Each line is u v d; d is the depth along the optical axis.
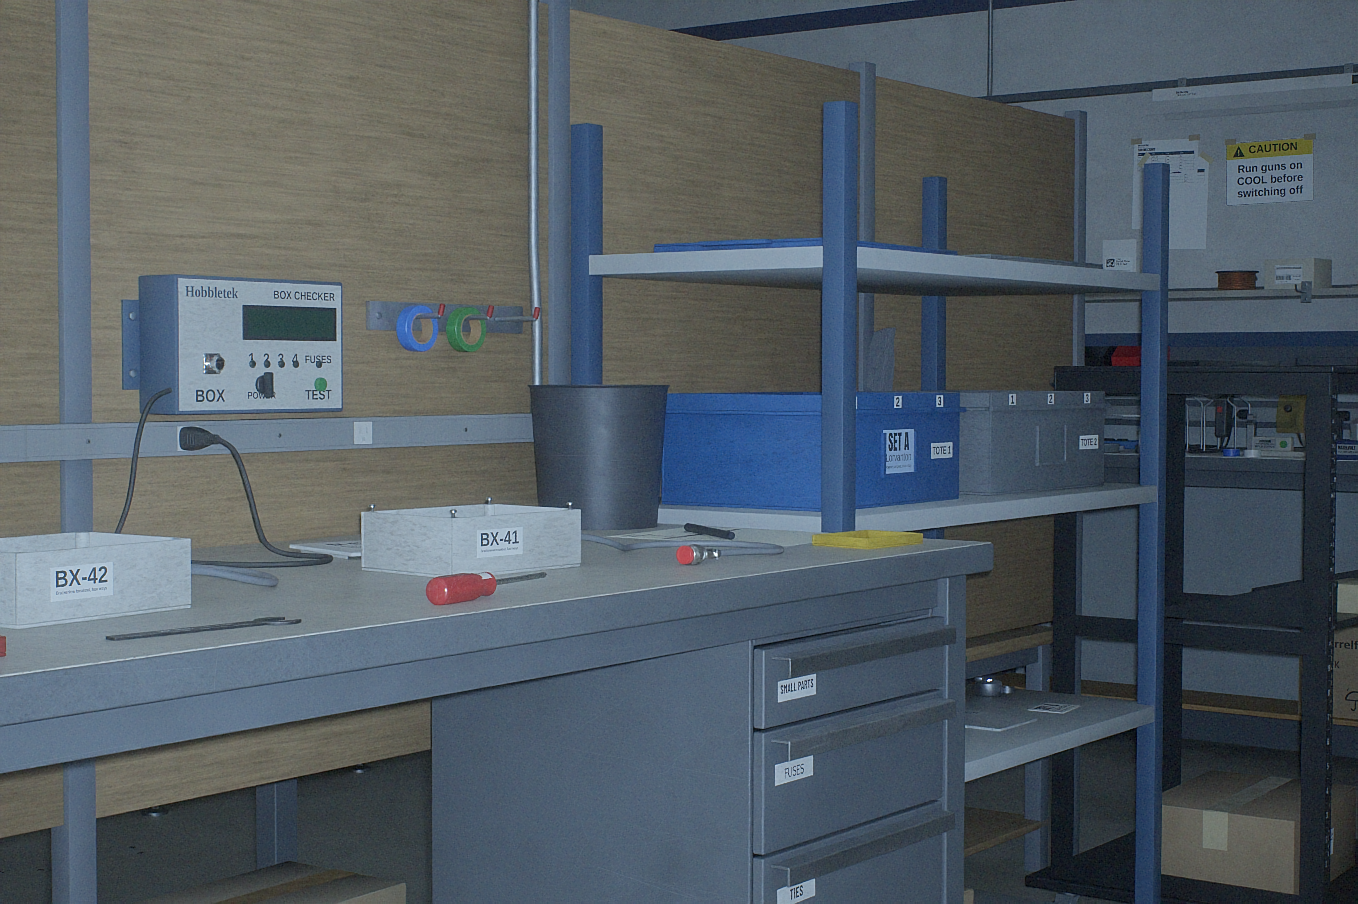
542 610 2.026
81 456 2.454
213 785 2.688
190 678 1.679
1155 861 3.814
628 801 2.518
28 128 2.437
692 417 3.173
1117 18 6.492
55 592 1.838
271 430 2.691
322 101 2.807
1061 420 3.635
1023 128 4.414
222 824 5.183
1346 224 6.086
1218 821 3.952
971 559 2.711
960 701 2.760
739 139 3.585
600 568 2.379
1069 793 4.072
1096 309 6.566
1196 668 6.407
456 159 3.020
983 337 4.298
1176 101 5.975
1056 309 4.559
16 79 2.422
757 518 3.014
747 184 3.608
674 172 3.439
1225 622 6.346
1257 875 3.915
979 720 3.607
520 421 3.080
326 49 2.811
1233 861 3.940
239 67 2.690
